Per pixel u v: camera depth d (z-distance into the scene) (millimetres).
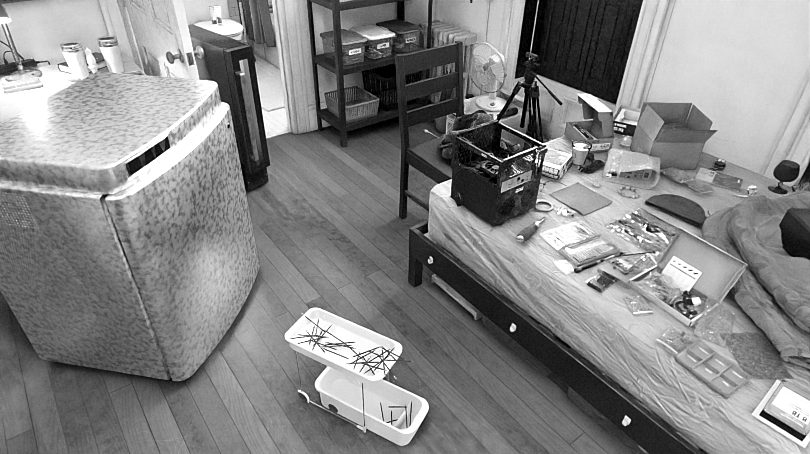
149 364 2029
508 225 2065
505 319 2061
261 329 2345
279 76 4844
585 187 2290
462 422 1984
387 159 3623
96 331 1965
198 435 1924
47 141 1664
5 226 1721
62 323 1974
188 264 1926
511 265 1973
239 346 2265
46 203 1629
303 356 2226
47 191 1603
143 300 1816
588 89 3491
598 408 1804
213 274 2100
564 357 1856
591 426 1978
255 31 4874
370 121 3794
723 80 2618
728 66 2578
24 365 2166
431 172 2661
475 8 3780
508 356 2243
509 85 3745
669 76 2827
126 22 2921
